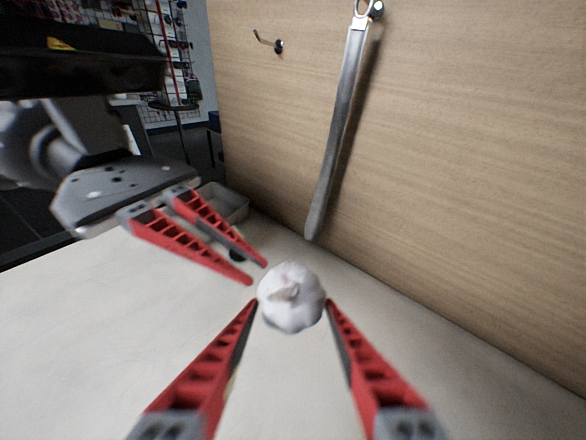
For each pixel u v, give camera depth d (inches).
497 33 8.71
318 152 16.51
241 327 4.45
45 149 6.07
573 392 13.64
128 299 14.85
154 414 2.43
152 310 14.46
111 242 18.65
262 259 6.32
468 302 15.01
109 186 5.98
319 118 15.13
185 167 7.62
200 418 2.41
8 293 14.18
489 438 11.27
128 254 17.86
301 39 13.33
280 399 11.53
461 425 11.56
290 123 16.77
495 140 10.27
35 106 5.70
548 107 8.83
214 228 6.41
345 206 17.41
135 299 14.91
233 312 15.02
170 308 14.71
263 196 23.33
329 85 13.65
